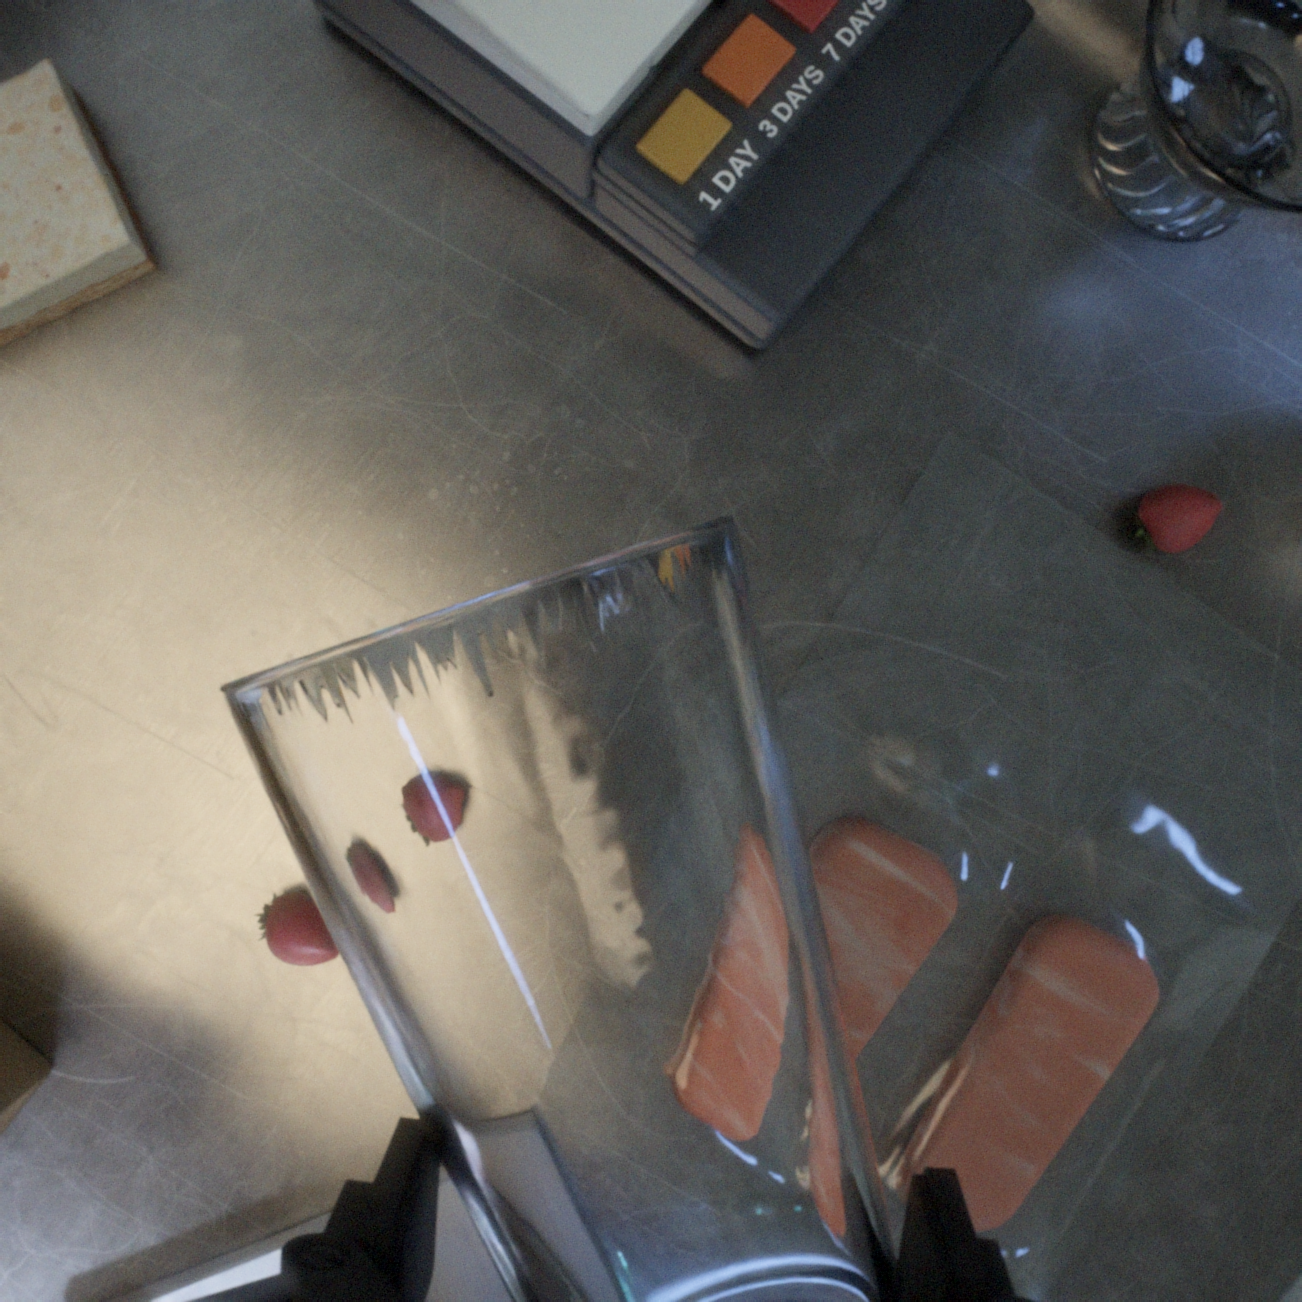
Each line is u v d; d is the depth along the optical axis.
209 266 0.540
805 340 0.555
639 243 0.528
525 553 0.548
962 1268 0.235
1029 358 0.561
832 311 0.556
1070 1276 0.560
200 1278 0.521
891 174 0.500
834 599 0.555
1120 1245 0.561
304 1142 0.540
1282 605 0.568
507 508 0.547
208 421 0.540
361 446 0.544
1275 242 0.569
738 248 0.496
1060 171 0.563
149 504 0.538
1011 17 0.503
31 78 0.502
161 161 0.539
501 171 0.548
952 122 0.560
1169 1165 0.563
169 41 0.540
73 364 0.537
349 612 0.543
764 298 0.496
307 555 0.542
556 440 0.549
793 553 0.554
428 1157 0.258
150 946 0.537
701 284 0.515
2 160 0.500
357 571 0.543
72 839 0.535
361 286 0.544
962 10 0.502
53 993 0.534
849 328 0.557
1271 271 0.569
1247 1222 0.565
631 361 0.551
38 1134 0.533
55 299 0.518
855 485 0.556
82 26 0.537
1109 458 0.563
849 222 0.498
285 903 0.521
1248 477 0.567
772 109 0.470
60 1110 0.534
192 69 0.540
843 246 0.499
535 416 0.548
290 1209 0.539
